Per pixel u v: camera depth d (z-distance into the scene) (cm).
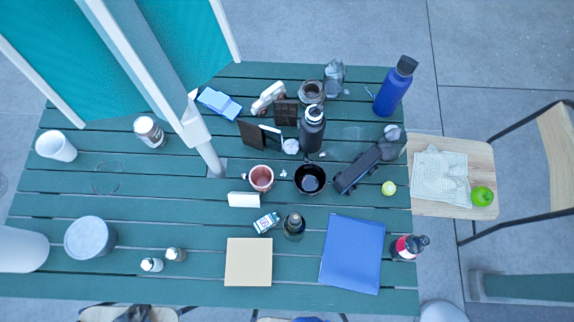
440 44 212.7
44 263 94.6
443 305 155.0
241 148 107.2
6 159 183.9
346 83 116.0
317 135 93.3
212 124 110.2
